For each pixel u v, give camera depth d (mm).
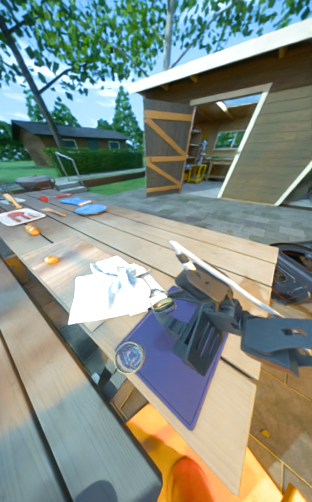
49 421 360
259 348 112
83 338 849
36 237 672
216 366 255
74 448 326
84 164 5580
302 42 1598
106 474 299
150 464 310
